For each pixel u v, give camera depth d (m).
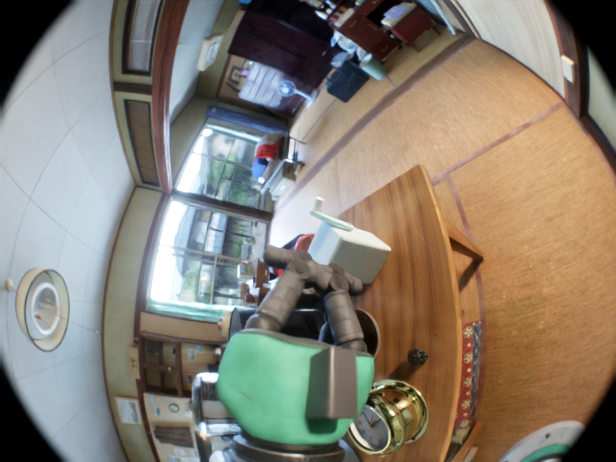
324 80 2.661
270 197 3.465
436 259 0.206
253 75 2.648
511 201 0.499
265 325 0.090
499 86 0.460
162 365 1.409
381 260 0.272
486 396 0.363
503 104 0.472
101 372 0.934
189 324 2.001
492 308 0.506
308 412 0.056
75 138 0.537
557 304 0.248
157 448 0.846
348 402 0.052
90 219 1.061
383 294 0.267
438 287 0.195
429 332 0.187
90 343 0.900
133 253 1.837
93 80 0.415
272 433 0.051
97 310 1.197
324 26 1.728
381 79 1.354
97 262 1.268
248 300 1.645
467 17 0.332
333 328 0.117
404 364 0.200
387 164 1.206
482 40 0.429
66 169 0.548
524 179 0.438
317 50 2.154
